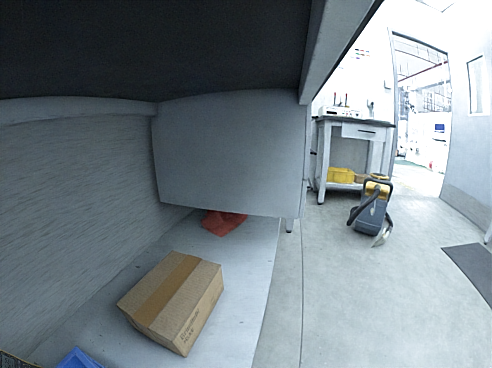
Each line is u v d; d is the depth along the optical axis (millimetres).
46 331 150
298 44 189
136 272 479
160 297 300
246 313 374
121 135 504
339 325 435
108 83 260
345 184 1454
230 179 577
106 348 201
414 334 277
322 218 1241
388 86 1271
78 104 272
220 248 652
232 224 828
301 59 241
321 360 323
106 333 240
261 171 542
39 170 232
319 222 1186
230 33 168
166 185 660
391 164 1525
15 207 163
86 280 350
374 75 1312
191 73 310
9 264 119
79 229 356
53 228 270
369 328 385
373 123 1123
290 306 555
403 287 503
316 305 543
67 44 89
